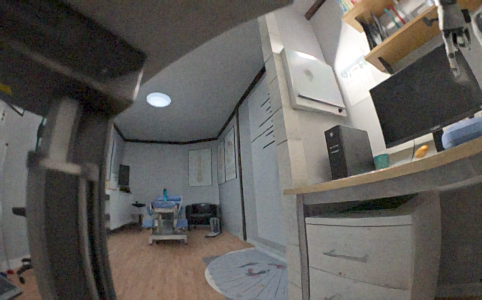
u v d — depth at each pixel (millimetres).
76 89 113
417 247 277
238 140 3093
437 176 252
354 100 1088
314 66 1116
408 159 735
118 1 101
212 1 131
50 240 70
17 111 547
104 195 144
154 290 923
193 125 3962
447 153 209
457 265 340
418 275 261
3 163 368
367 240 380
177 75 2274
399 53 704
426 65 485
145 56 177
